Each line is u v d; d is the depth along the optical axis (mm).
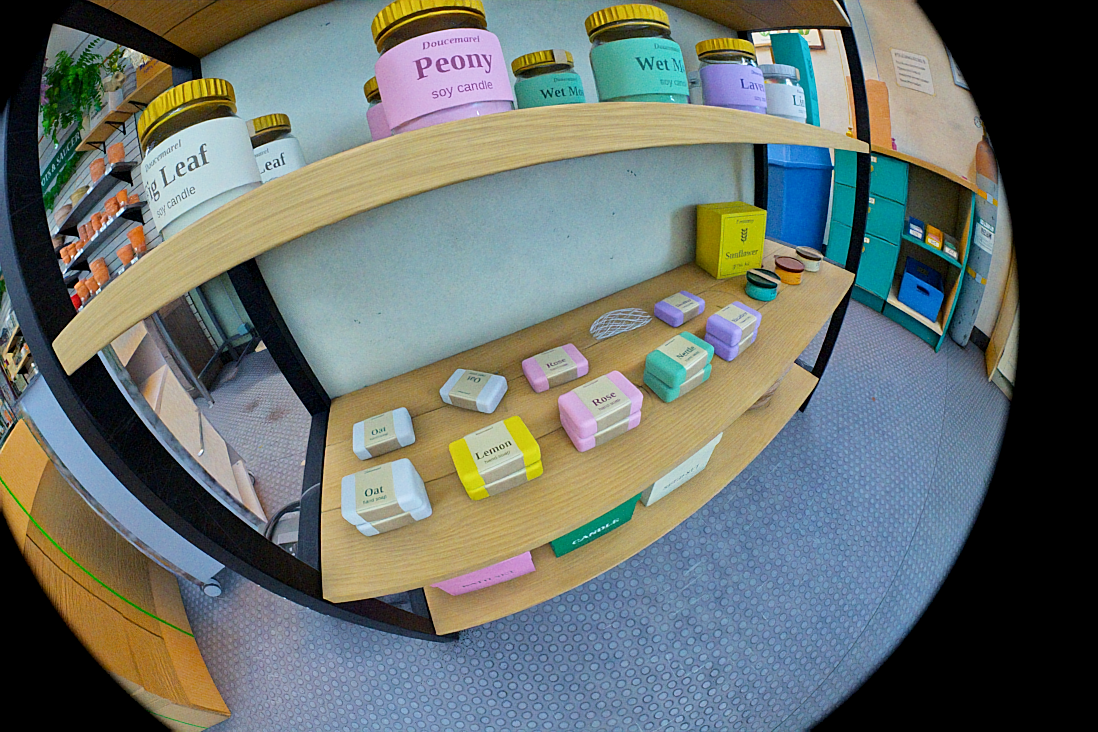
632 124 120
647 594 464
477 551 258
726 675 198
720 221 527
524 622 479
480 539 269
